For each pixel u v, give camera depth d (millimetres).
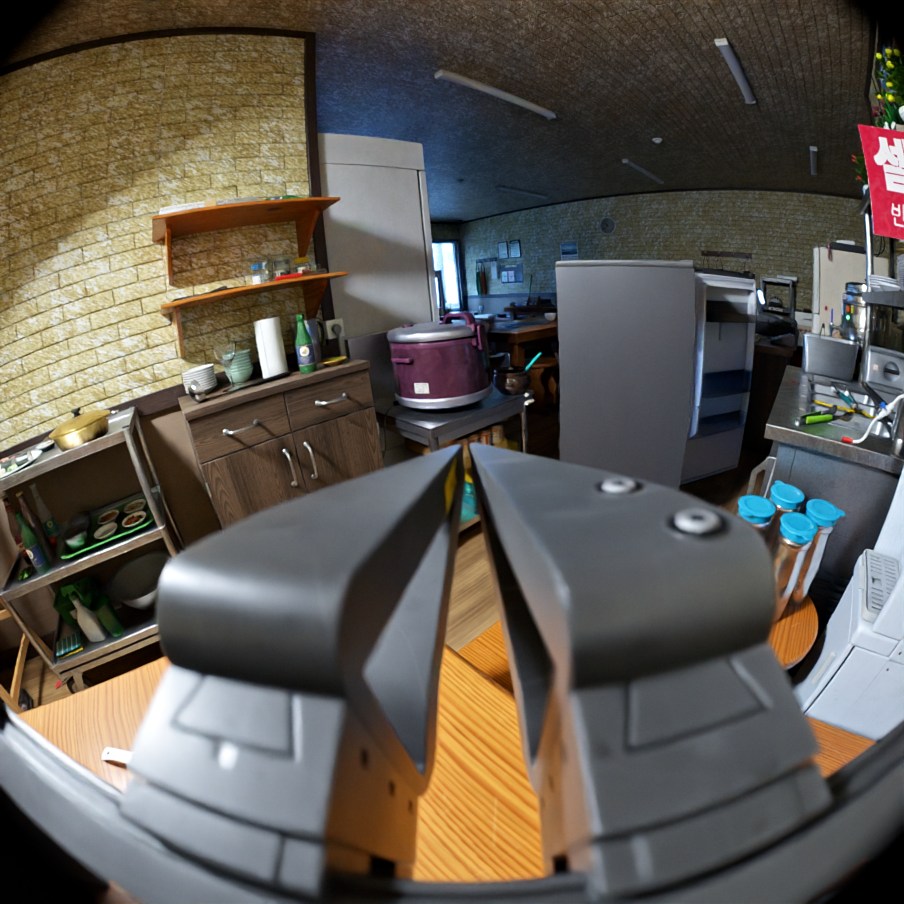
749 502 670
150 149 957
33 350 869
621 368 1417
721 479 2026
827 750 326
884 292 582
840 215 2892
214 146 1139
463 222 7873
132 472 1258
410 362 1520
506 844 197
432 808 234
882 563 471
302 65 1213
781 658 535
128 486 1252
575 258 6316
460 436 1617
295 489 1381
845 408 821
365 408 1521
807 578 609
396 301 1941
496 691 349
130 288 1103
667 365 1328
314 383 1347
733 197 3980
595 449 1585
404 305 1978
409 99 2131
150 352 1226
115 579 1101
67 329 958
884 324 898
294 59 1174
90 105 679
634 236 5384
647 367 1367
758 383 2138
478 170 4130
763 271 4087
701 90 1661
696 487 1990
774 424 720
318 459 1421
